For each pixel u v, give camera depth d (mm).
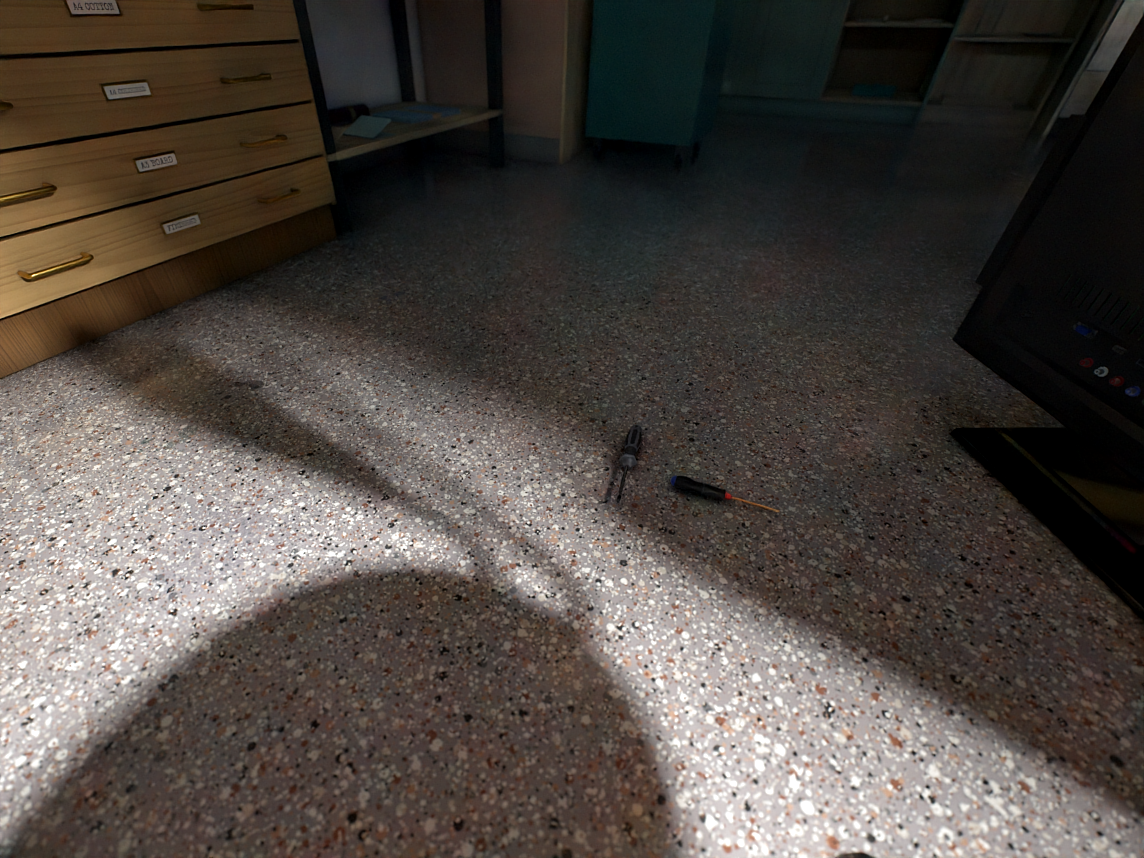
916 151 2613
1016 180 2170
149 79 1044
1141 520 710
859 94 3356
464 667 565
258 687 549
